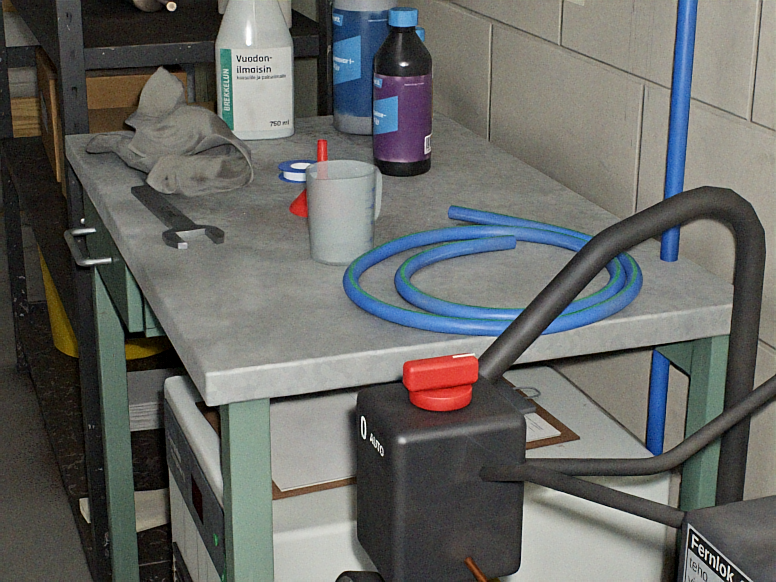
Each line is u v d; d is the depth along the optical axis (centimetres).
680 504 139.8
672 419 153.6
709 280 134.9
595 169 164.1
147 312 158.3
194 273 135.8
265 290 131.5
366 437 91.3
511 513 90.9
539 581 136.8
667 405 154.3
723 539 64.0
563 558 136.9
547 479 80.7
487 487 89.6
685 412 150.9
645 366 158.0
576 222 151.7
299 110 256.1
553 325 121.5
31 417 306.8
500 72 186.2
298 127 190.6
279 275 135.4
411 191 162.4
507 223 148.0
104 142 171.3
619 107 157.1
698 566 65.4
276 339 120.4
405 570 89.5
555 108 172.1
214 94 320.1
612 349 126.1
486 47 189.6
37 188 274.0
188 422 147.4
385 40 165.1
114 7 226.8
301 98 254.0
